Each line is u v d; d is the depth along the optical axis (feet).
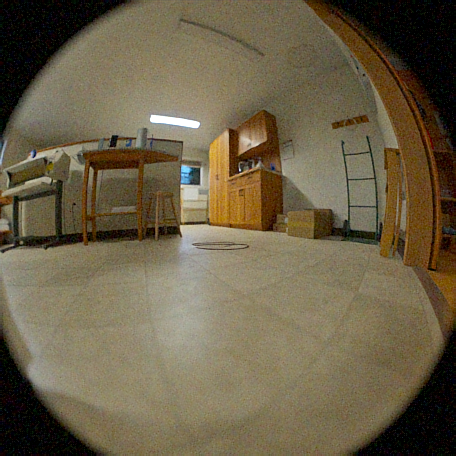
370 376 0.215
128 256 2.289
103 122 6.188
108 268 1.592
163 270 1.726
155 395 0.299
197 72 4.473
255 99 6.739
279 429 0.176
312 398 0.261
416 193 0.813
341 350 0.439
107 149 3.006
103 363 0.349
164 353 0.535
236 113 8.397
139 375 0.370
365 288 0.929
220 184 9.957
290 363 0.467
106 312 0.732
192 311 0.933
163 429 0.167
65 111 3.012
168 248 3.089
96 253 2.325
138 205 3.908
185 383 0.387
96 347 0.418
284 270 1.703
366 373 0.242
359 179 3.512
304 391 0.305
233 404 0.304
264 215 6.773
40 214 2.526
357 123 3.179
